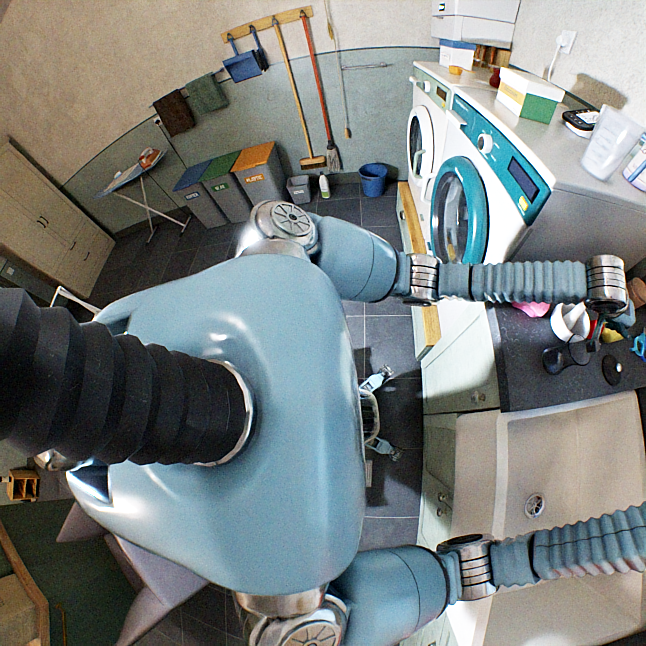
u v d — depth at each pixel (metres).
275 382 0.138
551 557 0.116
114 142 1.411
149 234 2.494
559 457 0.443
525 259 0.431
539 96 0.270
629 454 0.245
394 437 1.147
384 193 1.912
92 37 0.533
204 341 0.160
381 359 1.338
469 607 0.230
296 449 0.124
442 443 0.761
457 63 0.560
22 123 0.813
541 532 0.152
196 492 0.113
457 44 0.481
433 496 0.734
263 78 1.152
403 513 0.962
